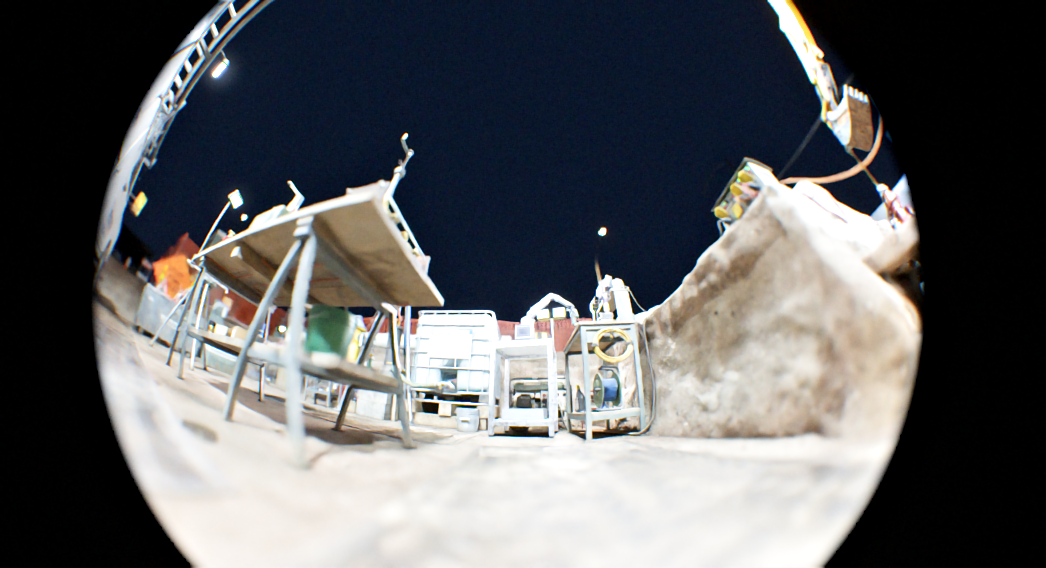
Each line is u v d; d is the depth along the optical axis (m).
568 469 0.734
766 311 0.601
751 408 0.579
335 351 0.873
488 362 2.811
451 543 0.241
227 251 0.829
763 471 0.255
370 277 1.144
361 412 2.353
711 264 0.904
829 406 0.226
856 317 0.182
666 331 1.382
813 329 0.363
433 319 3.061
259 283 1.194
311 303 1.356
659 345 1.449
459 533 0.280
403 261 1.030
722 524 0.165
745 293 0.715
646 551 0.178
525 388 2.651
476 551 0.225
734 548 0.101
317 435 0.810
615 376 1.722
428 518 0.322
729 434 0.658
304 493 0.272
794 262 0.446
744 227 0.678
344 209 0.721
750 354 0.670
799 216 0.390
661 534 0.210
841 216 0.362
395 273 1.121
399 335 3.092
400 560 0.174
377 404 2.399
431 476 0.615
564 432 2.187
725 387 0.791
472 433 2.044
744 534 0.115
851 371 0.175
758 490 0.199
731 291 0.794
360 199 0.694
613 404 1.706
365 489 0.402
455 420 2.506
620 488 0.466
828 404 0.233
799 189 0.557
